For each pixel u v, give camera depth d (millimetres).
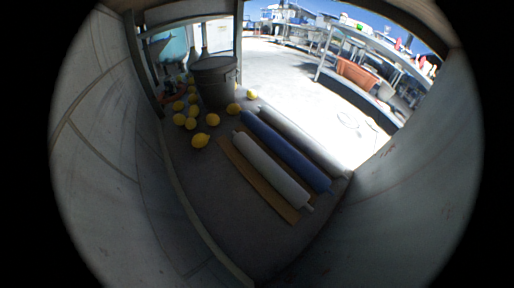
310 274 148
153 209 156
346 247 152
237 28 501
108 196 57
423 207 54
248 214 339
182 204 324
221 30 1749
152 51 616
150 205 155
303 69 1811
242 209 347
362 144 867
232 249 262
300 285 129
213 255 232
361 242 129
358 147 838
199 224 334
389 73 7164
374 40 598
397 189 140
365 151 821
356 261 98
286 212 343
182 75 919
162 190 249
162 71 1561
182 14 284
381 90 1029
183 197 377
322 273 129
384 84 954
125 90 205
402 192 120
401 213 92
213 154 456
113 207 58
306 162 404
